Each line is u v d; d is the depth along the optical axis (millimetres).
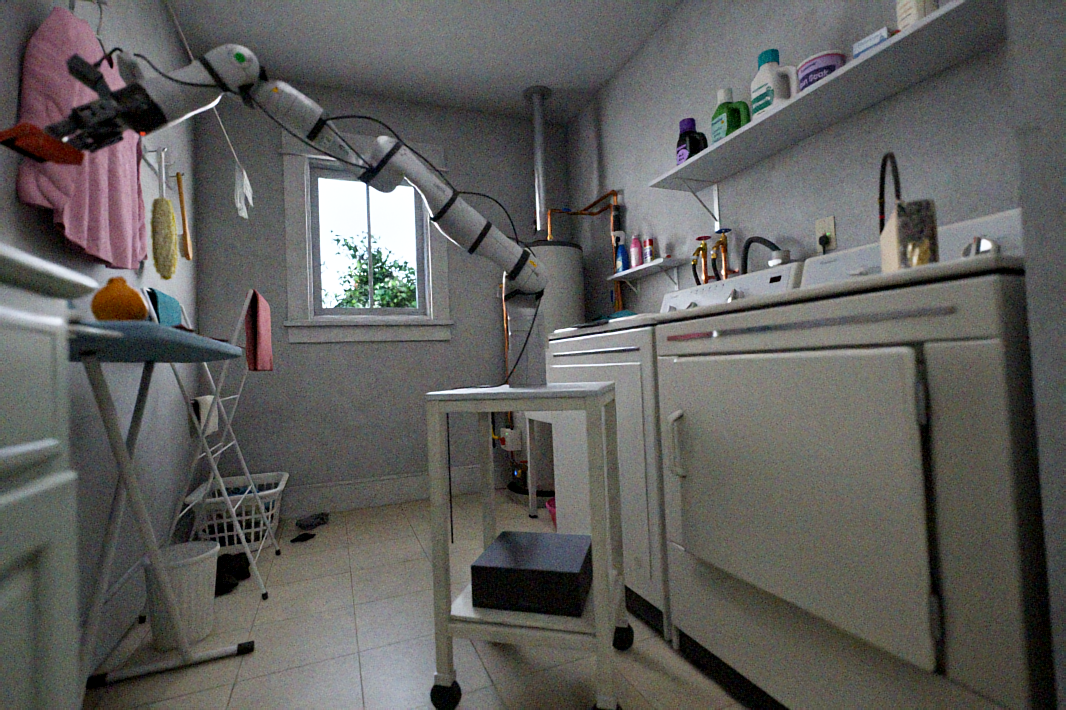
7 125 1081
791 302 939
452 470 3072
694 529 1163
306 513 2748
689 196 2332
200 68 884
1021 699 635
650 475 1370
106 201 1350
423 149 3078
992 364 653
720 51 2125
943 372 705
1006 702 649
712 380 1093
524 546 1275
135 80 839
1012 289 658
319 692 1221
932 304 715
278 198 2782
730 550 1058
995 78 1259
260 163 2756
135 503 1031
